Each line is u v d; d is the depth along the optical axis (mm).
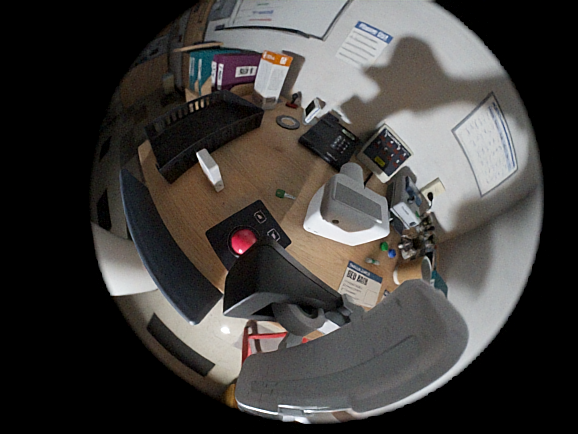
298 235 280
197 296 123
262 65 310
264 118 416
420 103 320
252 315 64
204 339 295
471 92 139
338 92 460
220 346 324
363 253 332
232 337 418
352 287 267
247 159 309
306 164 393
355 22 182
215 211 220
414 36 128
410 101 339
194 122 268
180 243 154
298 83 498
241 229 194
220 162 269
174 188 185
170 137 208
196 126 267
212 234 168
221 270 177
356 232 238
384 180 550
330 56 347
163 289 69
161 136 189
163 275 84
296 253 259
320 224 239
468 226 449
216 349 289
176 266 133
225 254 165
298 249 265
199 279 172
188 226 177
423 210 608
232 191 256
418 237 361
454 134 297
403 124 418
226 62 260
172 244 168
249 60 332
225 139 299
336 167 434
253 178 294
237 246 173
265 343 489
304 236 285
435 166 437
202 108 294
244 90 448
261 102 412
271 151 357
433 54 144
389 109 409
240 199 258
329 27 227
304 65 416
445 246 589
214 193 234
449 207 491
